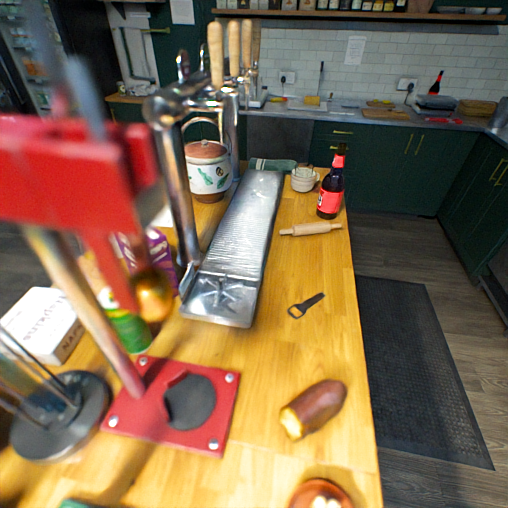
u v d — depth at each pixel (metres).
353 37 2.388
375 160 2.452
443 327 1.852
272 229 1.009
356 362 0.645
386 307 1.957
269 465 0.496
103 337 0.413
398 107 2.522
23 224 0.272
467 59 2.347
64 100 0.236
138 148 0.231
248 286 0.811
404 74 2.491
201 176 1.035
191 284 0.788
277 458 0.504
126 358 0.476
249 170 1.347
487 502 1.190
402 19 2.269
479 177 2.160
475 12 2.019
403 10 2.233
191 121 0.991
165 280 0.319
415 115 2.333
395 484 1.230
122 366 0.475
